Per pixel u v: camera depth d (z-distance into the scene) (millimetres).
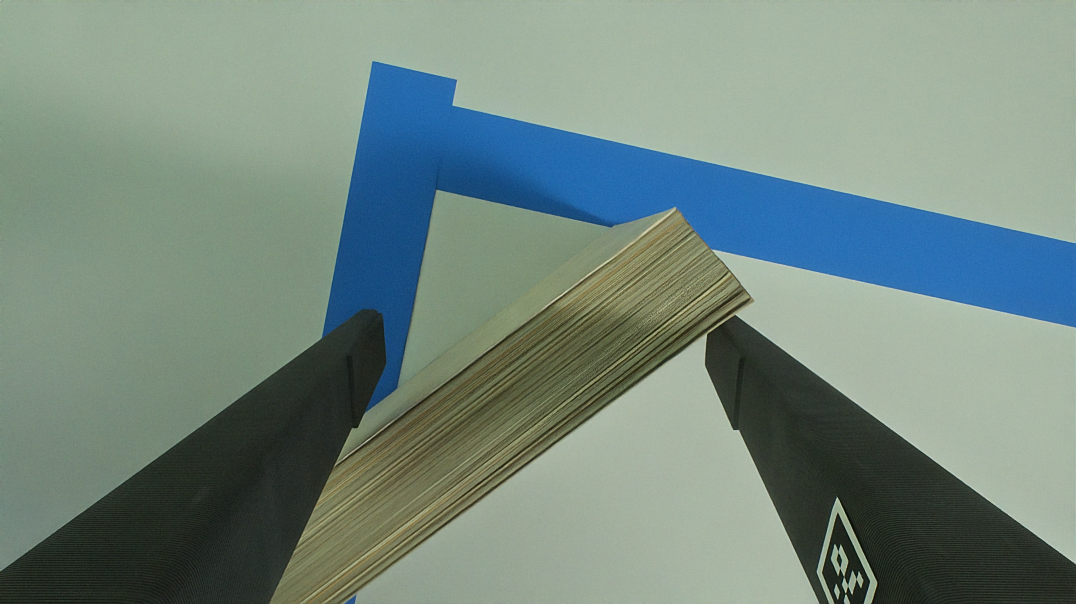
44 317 239
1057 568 75
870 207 243
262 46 232
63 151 234
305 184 237
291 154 236
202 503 86
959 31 238
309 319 242
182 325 241
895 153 242
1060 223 246
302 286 240
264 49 232
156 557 77
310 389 119
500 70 235
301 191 237
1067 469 254
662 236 136
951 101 240
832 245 244
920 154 242
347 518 140
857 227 243
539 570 253
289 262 239
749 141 240
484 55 234
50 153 234
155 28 231
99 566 75
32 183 235
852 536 87
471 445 139
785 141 240
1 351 240
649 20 235
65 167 234
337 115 235
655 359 138
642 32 235
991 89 240
